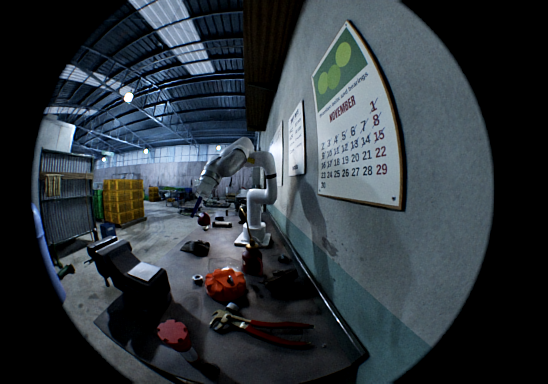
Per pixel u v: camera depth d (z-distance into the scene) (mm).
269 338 184
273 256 608
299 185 572
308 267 429
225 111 6700
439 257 53
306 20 286
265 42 578
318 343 163
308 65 389
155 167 9698
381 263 149
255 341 185
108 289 645
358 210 226
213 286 326
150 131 7377
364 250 195
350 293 201
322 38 245
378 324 101
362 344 103
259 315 268
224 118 7308
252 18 378
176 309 237
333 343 152
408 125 106
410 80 74
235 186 10360
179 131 8052
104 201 2298
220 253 611
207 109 6308
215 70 3925
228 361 123
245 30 471
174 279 363
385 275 133
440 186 67
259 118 1810
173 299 271
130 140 7628
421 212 95
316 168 415
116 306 138
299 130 539
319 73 314
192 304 274
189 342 113
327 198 347
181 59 2796
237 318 236
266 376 92
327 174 335
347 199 253
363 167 205
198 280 370
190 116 6758
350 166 242
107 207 2322
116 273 182
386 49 83
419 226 95
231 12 1261
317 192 407
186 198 10080
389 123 135
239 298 331
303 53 409
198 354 124
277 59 740
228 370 100
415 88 72
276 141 1069
